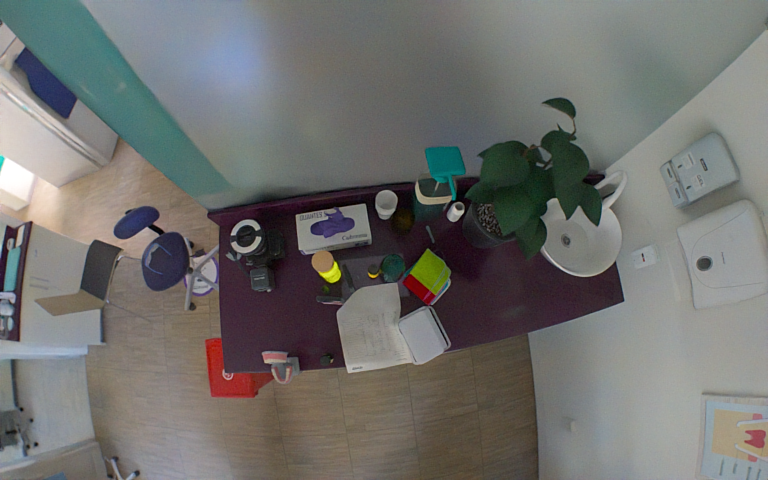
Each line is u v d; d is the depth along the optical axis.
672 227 0.657
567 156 0.463
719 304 0.418
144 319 1.720
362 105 0.565
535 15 0.341
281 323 0.908
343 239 0.916
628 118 0.605
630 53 0.375
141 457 1.446
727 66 0.288
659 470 0.558
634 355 0.844
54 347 1.310
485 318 0.916
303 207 0.965
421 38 0.406
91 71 0.287
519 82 0.512
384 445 1.583
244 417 1.614
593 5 0.292
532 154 0.569
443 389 1.689
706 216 0.459
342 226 0.911
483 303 0.930
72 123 1.597
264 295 0.933
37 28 0.158
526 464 1.506
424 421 1.629
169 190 2.076
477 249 0.982
